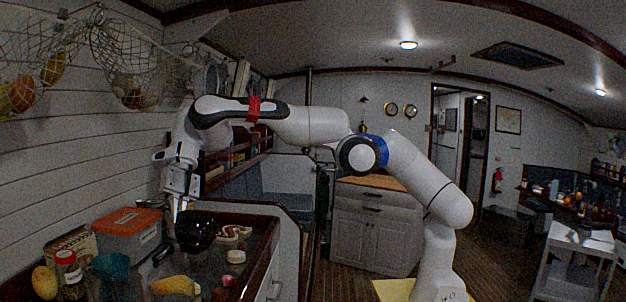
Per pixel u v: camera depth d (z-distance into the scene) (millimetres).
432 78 4060
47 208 666
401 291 1088
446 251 934
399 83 4109
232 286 809
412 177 895
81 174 835
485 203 4315
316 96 4215
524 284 2447
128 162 1131
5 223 480
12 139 501
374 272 2925
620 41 879
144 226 890
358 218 2947
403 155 881
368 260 2942
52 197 693
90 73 812
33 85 396
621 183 2635
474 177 5409
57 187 714
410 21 1773
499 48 2018
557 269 2122
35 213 611
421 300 974
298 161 3407
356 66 3650
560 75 2271
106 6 795
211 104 791
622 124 2546
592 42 1064
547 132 4030
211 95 810
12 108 342
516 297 2243
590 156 3650
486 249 3400
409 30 1991
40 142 622
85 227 859
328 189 3674
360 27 1956
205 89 1798
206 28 1248
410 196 2659
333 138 886
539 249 3254
